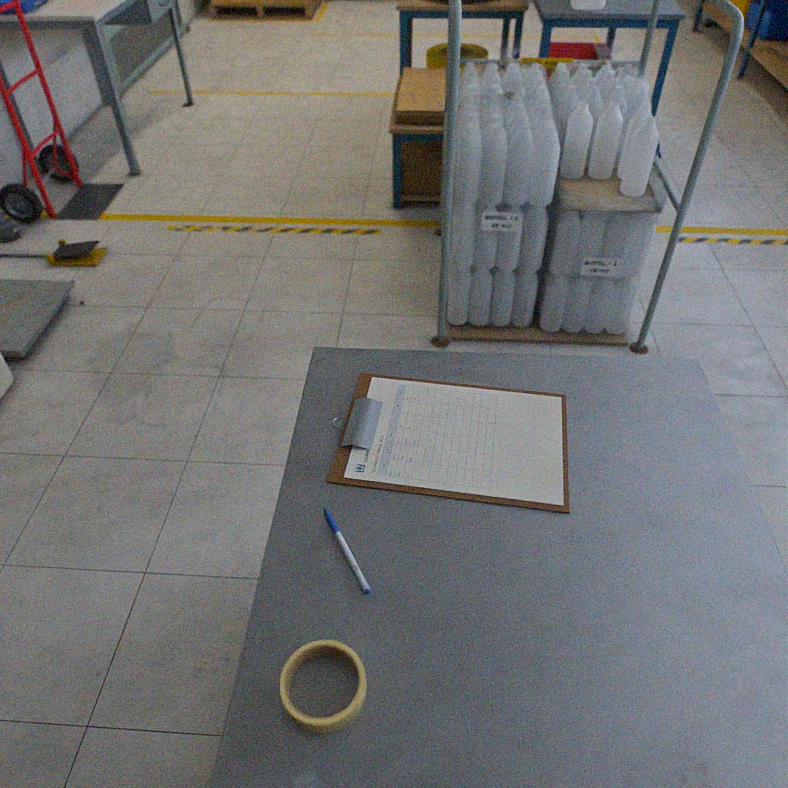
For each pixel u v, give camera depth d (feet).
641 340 7.935
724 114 13.460
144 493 6.531
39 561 5.977
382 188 11.219
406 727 2.232
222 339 8.287
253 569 5.896
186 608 5.627
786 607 2.533
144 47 15.654
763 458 6.770
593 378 3.495
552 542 2.759
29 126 11.646
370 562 2.700
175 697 5.084
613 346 8.103
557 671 2.365
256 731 2.228
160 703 5.052
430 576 2.650
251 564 5.934
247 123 13.365
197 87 14.939
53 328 8.492
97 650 5.364
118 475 6.701
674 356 7.954
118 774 4.694
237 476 6.676
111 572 5.888
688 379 3.481
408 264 9.490
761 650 2.411
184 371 7.853
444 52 12.939
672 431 3.211
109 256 9.742
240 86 14.950
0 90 9.220
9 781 4.665
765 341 8.142
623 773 2.121
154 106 14.118
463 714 2.261
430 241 9.945
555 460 3.066
